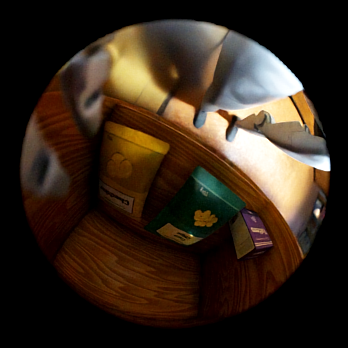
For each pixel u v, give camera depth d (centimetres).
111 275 15.7
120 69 11.8
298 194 68.2
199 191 19.5
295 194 69.4
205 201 19.8
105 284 11.1
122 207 23.7
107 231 29.1
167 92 45.9
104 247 23.2
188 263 33.6
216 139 65.2
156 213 29.5
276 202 78.2
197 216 20.6
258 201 24.3
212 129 62.9
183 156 22.1
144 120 19.8
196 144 20.7
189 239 23.8
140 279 19.7
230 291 11.9
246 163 68.3
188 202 20.0
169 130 20.2
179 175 23.9
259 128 27.7
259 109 49.1
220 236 31.7
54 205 10.1
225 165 21.6
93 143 19.4
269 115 22.3
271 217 20.3
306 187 59.9
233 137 60.3
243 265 17.8
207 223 21.0
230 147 65.8
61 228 12.3
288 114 39.1
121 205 23.2
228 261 24.4
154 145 18.5
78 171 17.8
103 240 25.2
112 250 24.2
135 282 17.8
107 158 18.2
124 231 33.7
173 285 21.7
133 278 18.9
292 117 38.0
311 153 5.1
